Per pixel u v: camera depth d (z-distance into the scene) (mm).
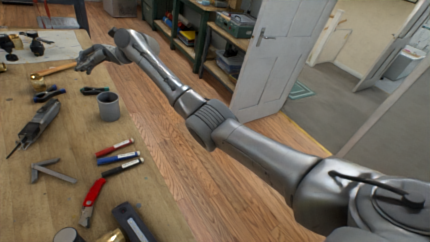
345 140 2639
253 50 1714
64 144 716
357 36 4346
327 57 4565
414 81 1598
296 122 2695
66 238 425
